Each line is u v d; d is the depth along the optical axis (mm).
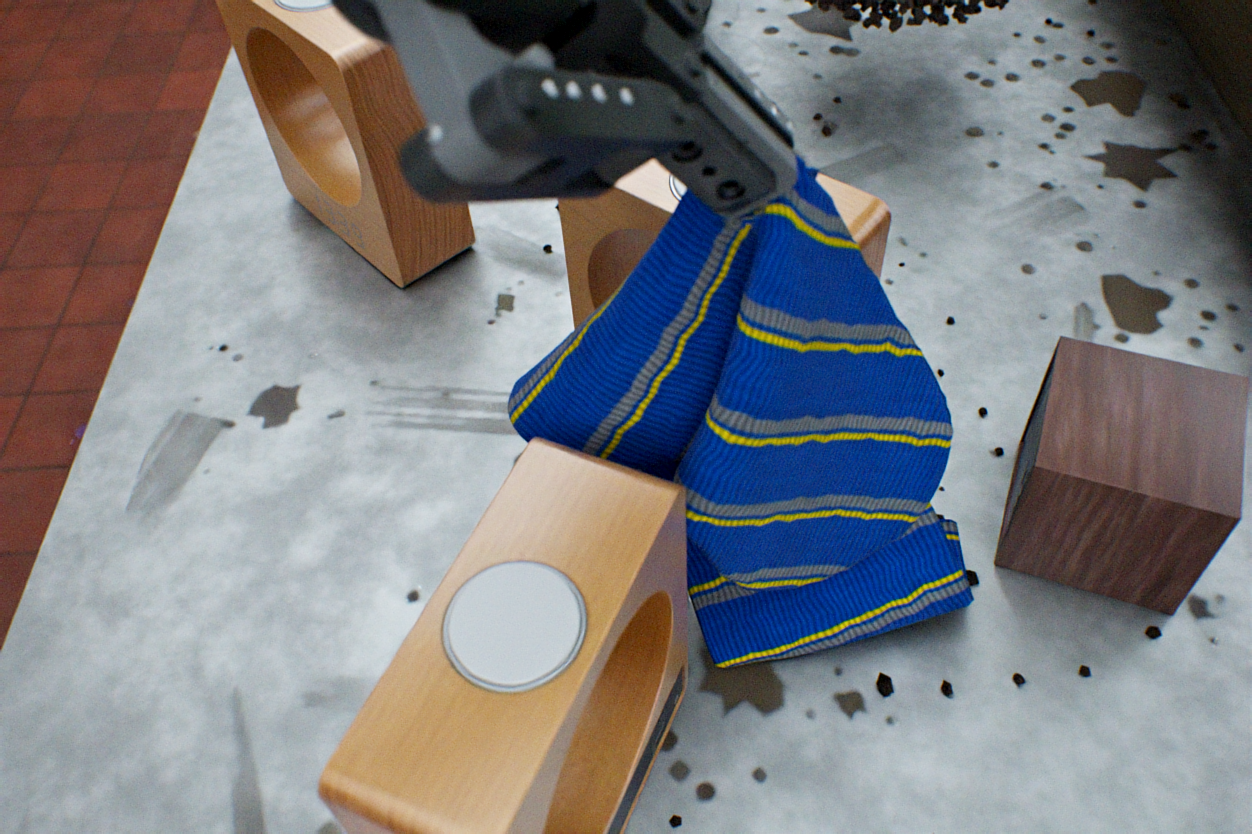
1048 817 340
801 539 334
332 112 532
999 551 391
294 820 355
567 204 380
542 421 305
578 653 248
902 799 347
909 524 350
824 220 266
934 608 366
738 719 367
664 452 312
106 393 484
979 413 444
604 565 263
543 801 243
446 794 229
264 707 382
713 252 269
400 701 244
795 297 268
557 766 245
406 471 445
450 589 261
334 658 392
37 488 1601
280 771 366
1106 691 365
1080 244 503
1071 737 356
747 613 372
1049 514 366
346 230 526
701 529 303
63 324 1823
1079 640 378
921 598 363
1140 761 350
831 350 291
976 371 459
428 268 512
